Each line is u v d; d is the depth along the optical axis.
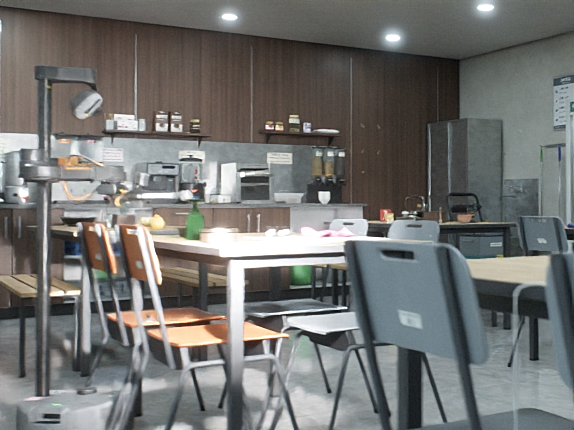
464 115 9.663
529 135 8.704
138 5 7.085
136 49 7.697
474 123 8.878
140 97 7.708
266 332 2.840
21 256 6.571
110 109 7.557
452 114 9.692
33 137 7.187
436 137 9.319
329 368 4.517
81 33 7.432
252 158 8.298
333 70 8.835
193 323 3.300
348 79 8.934
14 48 7.127
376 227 6.206
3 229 6.504
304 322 3.095
